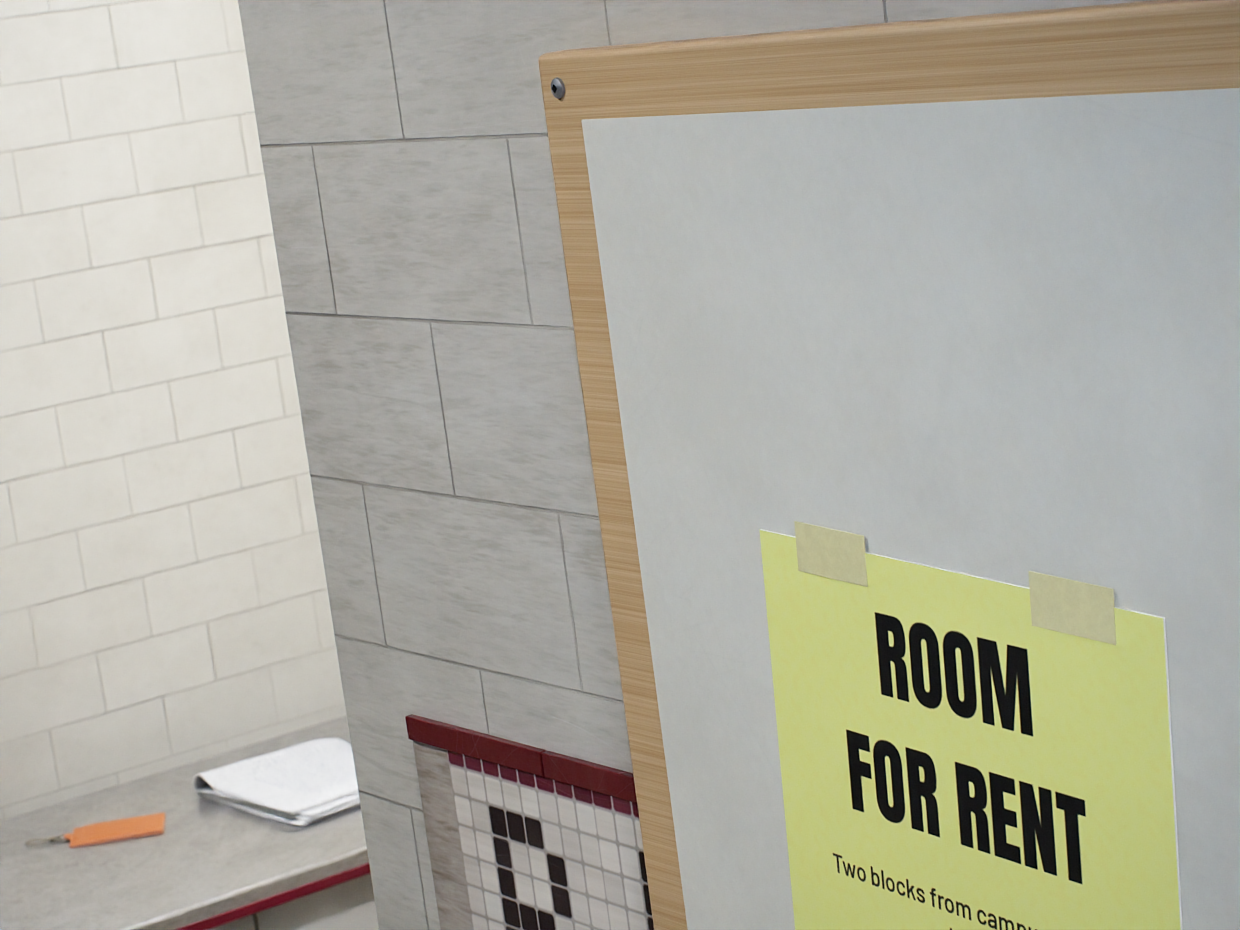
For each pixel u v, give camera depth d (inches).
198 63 133.95
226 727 137.43
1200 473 32.20
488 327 44.89
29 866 122.60
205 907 114.68
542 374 43.93
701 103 38.14
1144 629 33.40
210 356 135.45
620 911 45.17
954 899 37.34
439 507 47.28
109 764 133.80
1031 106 33.12
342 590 50.61
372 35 45.82
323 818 123.73
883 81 35.11
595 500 43.49
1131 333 32.60
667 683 41.71
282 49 48.23
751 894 41.13
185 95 133.66
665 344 39.95
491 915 48.52
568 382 43.40
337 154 47.51
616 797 44.49
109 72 131.24
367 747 51.11
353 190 47.34
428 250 45.84
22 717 130.96
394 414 47.82
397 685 49.73
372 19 45.71
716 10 38.58
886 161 35.37
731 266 38.35
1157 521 32.91
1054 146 32.96
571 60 40.33
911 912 38.13
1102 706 34.27
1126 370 32.79
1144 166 31.89
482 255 44.58
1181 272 31.78
